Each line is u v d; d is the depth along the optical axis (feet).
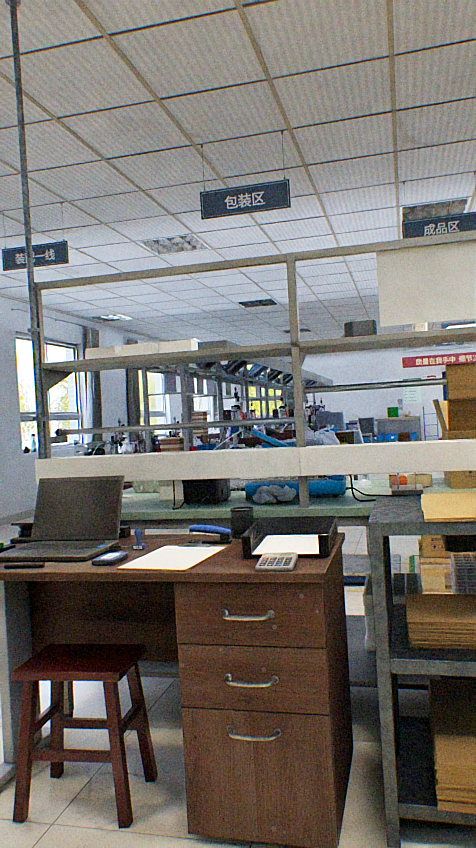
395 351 59.483
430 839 5.779
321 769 5.565
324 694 5.545
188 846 5.863
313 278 26.849
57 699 7.019
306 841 5.610
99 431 8.795
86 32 9.272
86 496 7.419
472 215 15.609
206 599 5.787
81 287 26.029
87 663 6.483
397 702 7.153
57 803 6.648
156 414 43.615
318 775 5.572
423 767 6.203
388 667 5.668
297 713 5.618
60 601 7.552
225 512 7.880
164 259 22.309
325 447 7.470
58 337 31.192
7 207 16.268
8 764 7.217
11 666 7.261
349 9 9.068
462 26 9.643
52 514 7.453
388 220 19.209
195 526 7.061
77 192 15.470
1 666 7.232
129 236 19.340
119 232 18.848
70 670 6.325
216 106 11.625
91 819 6.346
